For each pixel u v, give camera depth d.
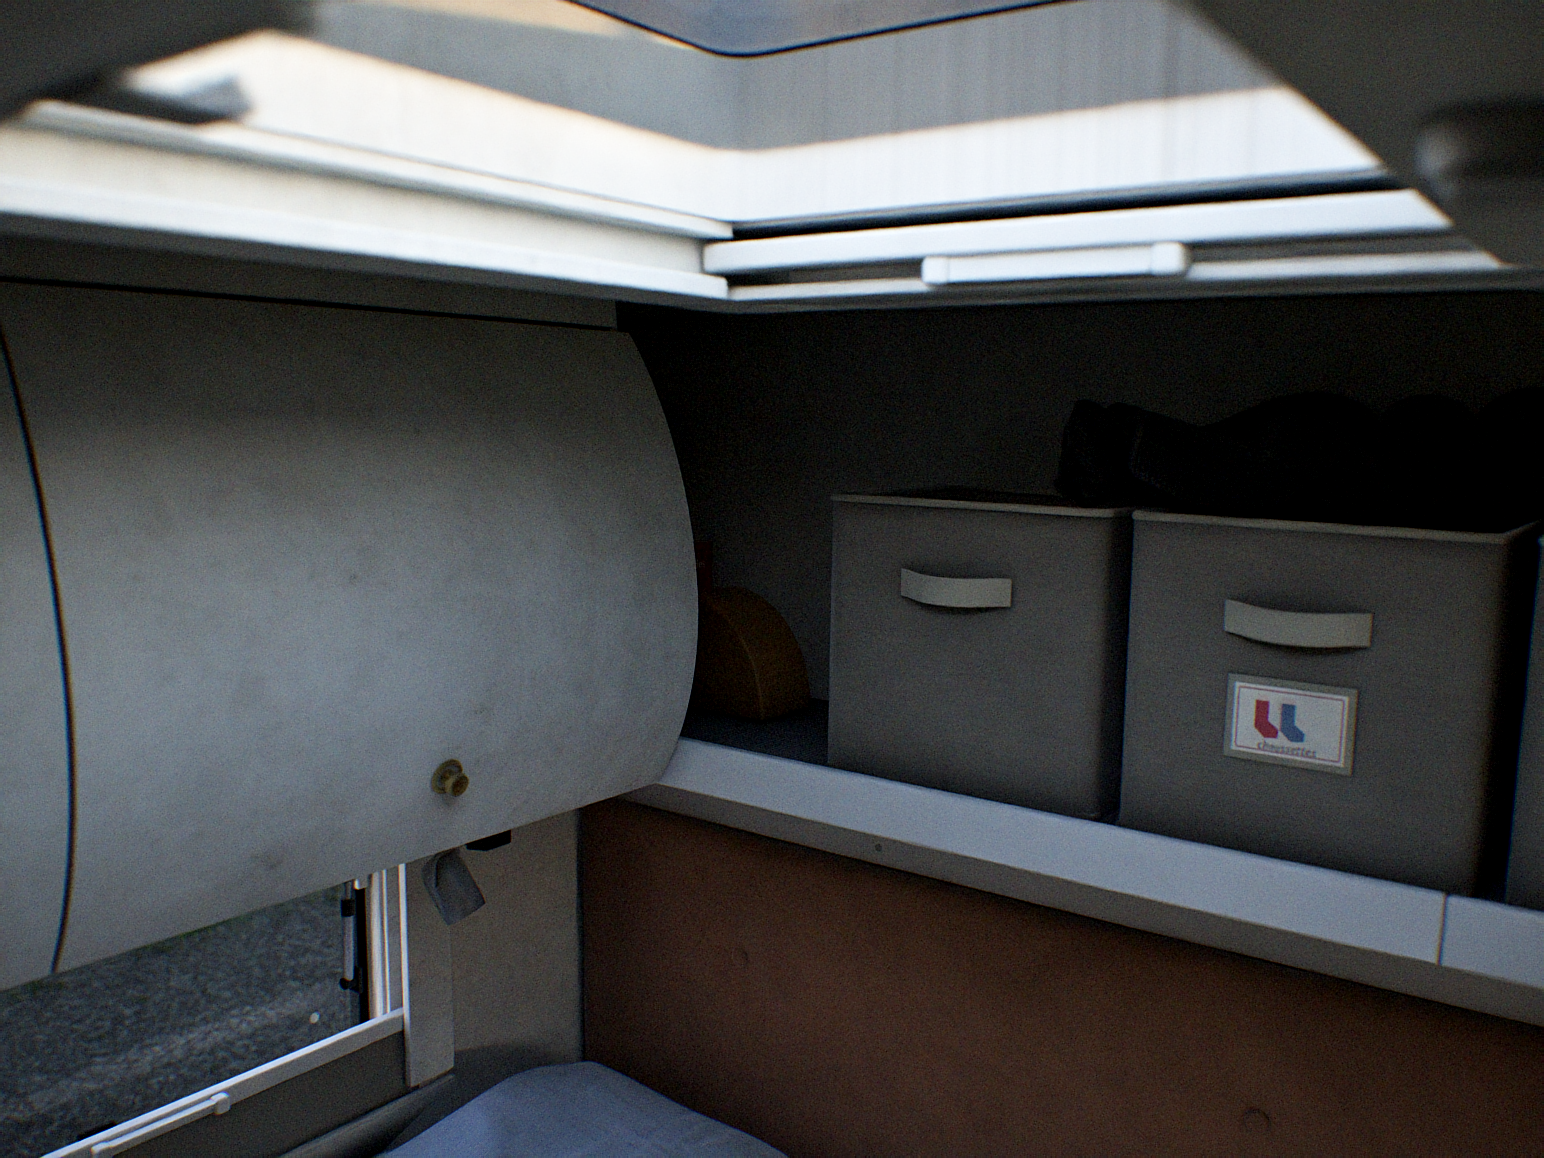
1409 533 0.887
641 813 1.661
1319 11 0.208
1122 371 1.261
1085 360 1.283
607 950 1.710
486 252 0.616
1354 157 0.554
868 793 1.146
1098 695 1.046
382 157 0.564
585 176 0.661
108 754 0.787
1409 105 0.267
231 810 0.868
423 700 0.982
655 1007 1.665
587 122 0.658
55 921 0.792
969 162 0.664
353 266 0.612
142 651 0.801
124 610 0.793
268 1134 1.354
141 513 0.810
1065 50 0.627
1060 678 1.060
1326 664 0.929
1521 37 0.217
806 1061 1.524
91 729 0.776
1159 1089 1.261
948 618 1.114
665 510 1.206
